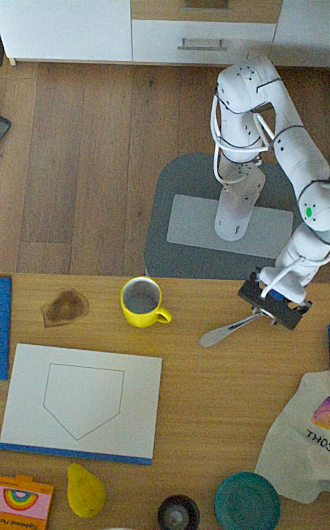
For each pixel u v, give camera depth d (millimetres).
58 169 2424
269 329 1442
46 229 2341
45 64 2581
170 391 1395
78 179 2410
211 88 2547
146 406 1379
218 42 2391
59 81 2555
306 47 2400
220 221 1917
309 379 1365
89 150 2451
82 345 1428
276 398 1391
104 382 1396
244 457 1350
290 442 1344
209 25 2313
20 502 1299
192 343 1431
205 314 1453
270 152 2452
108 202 2379
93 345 1428
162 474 1338
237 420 1375
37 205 2373
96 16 2291
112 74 2567
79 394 1387
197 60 2485
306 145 1226
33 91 2539
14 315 1450
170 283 1478
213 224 2011
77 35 2381
